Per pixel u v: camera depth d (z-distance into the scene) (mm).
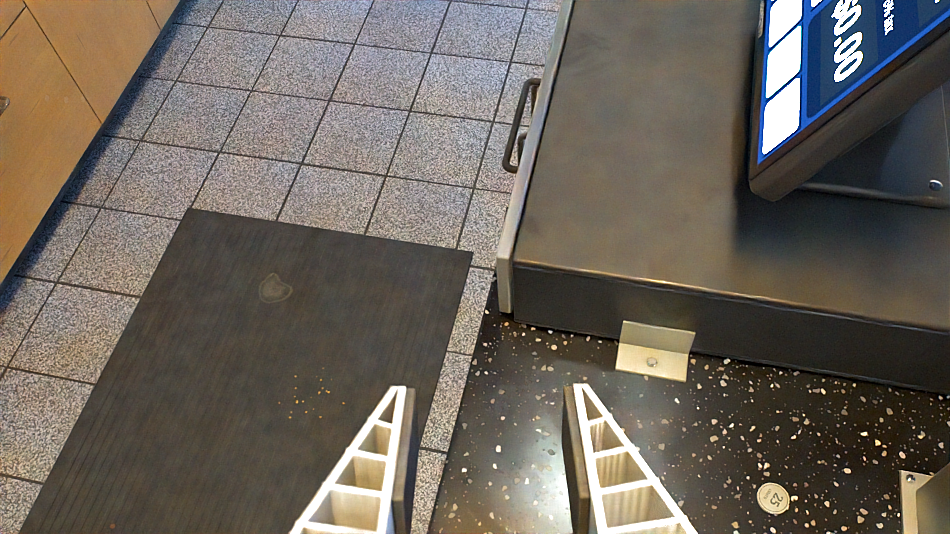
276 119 1968
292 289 1696
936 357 631
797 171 537
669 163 693
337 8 2178
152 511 1456
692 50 765
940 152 671
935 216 650
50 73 1661
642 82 746
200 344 1637
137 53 1931
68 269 1758
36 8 1596
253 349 1625
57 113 1699
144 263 1756
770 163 546
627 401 689
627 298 657
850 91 493
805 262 633
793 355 674
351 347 1615
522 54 2047
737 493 642
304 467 1487
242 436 1524
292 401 1559
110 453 1520
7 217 1608
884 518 626
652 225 659
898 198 652
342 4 2186
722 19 786
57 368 1627
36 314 1700
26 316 1697
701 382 695
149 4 1946
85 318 1687
